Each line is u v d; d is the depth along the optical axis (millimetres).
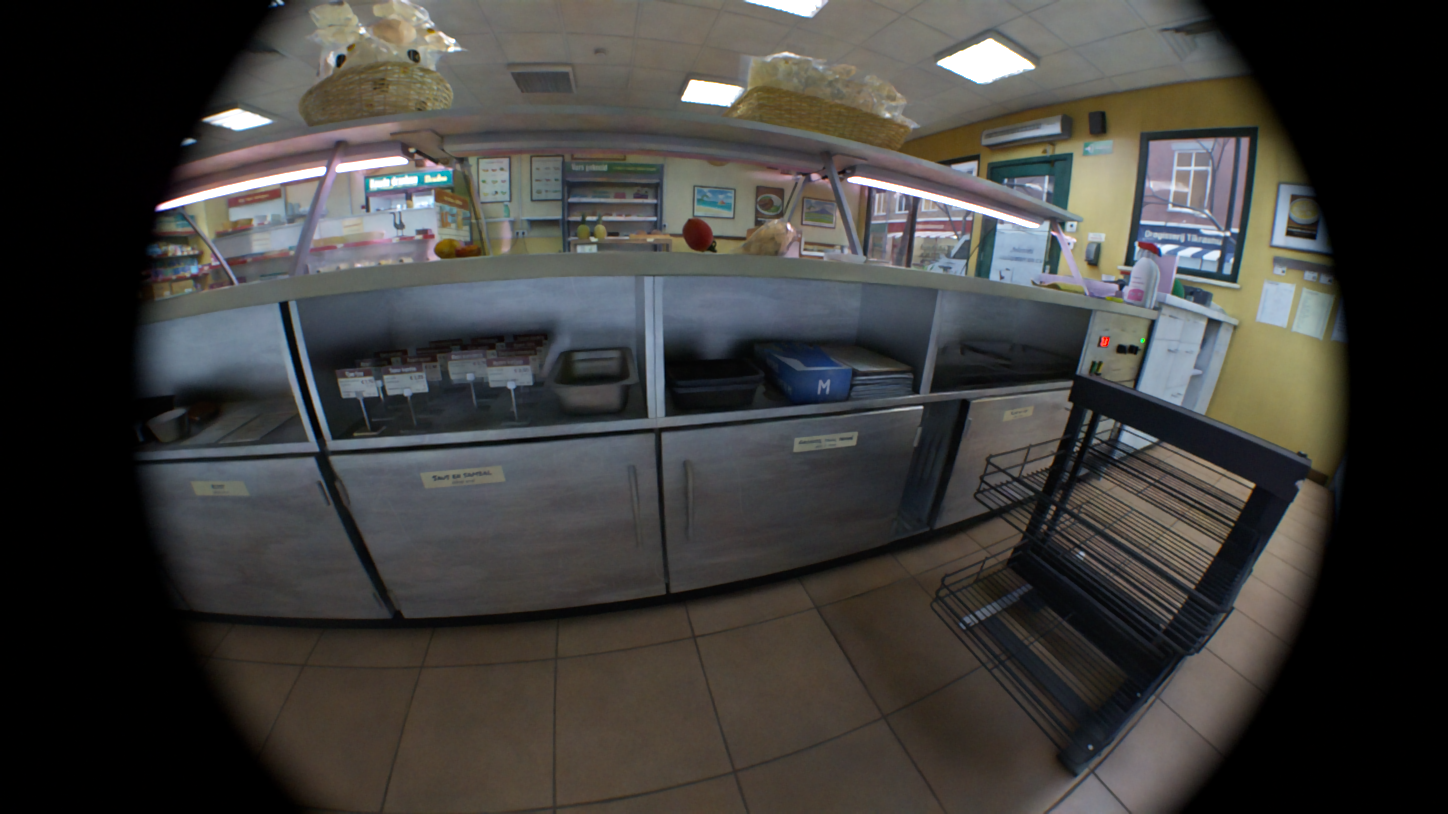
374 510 546
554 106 758
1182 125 1801
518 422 612
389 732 480
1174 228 7063
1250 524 430
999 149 3517
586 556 712
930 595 936
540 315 803
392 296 679
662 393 659
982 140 3516
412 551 594
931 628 832
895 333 911
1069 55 1976
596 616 845
